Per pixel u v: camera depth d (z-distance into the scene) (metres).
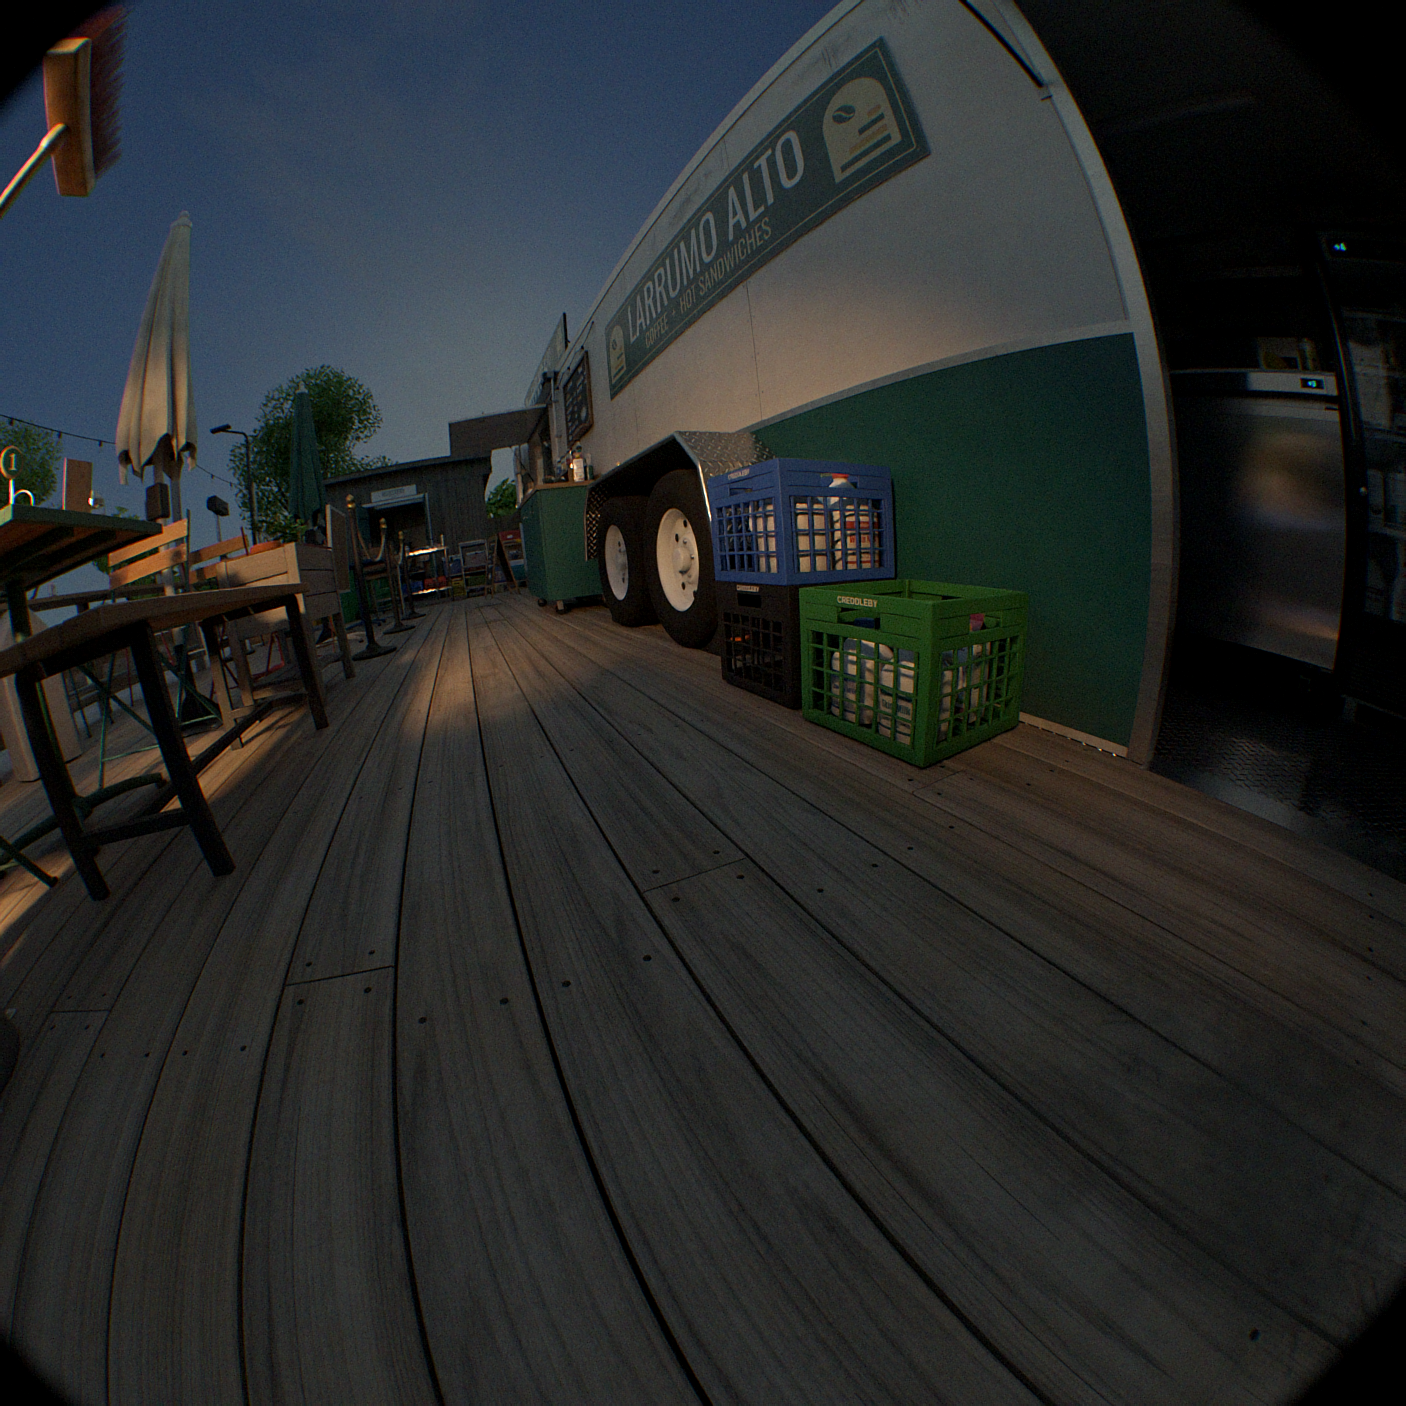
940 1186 0.221
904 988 0.400
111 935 0.422
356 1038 0.366
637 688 1.443
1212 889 0.386
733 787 0.820
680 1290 0.181
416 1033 0.381
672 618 1.943
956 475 0.957
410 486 8.396
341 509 7.963
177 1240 0.117
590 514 2.709
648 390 2.287
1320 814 0.406
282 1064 0.319
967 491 0.944
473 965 0.473
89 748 1.549
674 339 1.909
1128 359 0.513
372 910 0.556
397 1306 0.146
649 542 1.992
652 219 1.749
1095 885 0.463
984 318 0.735
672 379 2.033
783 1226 0.218
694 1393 0.114
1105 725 0.768
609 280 2.383
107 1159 0.142
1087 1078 0.258
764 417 1.530
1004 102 0.376
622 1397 0.110
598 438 3.164
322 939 0.496
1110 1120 0.216
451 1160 0.265
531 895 0.588
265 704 1.228
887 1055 0.337
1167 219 0.798
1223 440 0.811
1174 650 1.460
